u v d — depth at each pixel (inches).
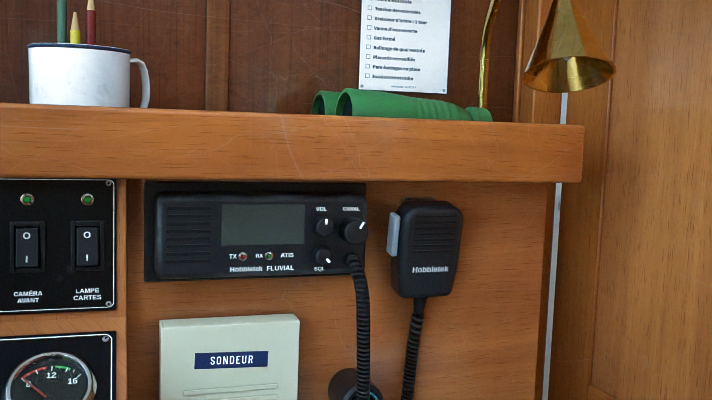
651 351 27.66
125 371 22.11
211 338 23.94
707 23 25.06
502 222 28.27
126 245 23.24
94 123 21.13
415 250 25.50
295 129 23.01
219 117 22.23
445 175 24.82
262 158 22.78
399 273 25.74
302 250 24.46
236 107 29.75
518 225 28.51
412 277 25.76
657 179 27.37
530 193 28.52
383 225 26.72
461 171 24.99
